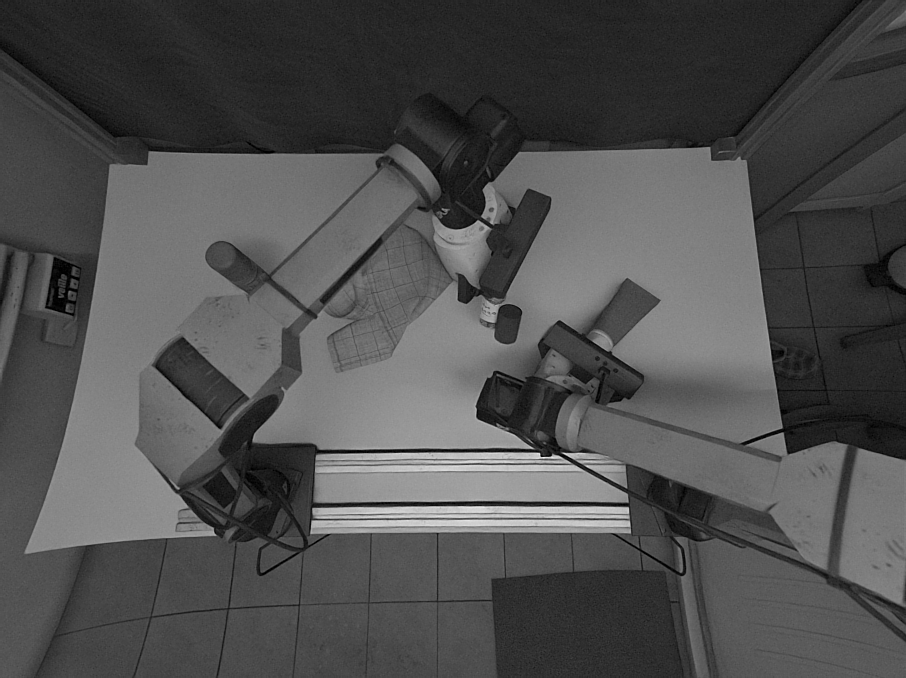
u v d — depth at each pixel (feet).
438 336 2.693
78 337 4.769
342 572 4.828
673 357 2.647
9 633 4.485
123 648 4.755
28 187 4.460
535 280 2.752
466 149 1.325
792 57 2.389
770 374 2.619
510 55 2.310
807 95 2.417
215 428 1.214
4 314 3.894
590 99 2.572
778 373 5.117
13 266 3.972
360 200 1.307
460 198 1.572
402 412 2.609
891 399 5.097
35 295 4.086
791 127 3.272
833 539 1.072
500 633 4.671
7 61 2.430
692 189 2.850
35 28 2.375
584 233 2.806
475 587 4.778
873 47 2.710
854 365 5.170
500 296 1.797
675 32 2.183
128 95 2.620
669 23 2.135
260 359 1.216
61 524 2.530
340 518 2.424
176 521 2.516
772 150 3.493
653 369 2.635
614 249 2.782
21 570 4.449
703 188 2.850
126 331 2.728
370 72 2.347
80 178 4.908
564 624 4.680
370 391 2.635
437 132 1.306
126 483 2.560
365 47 2.208
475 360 2.661
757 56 2.346
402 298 2.674
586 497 2.503
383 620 4.733
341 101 2.574
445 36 2.171
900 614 1.175
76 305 4.549
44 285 4.107
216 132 2.859
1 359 3.841
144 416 1.301
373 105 2.567
